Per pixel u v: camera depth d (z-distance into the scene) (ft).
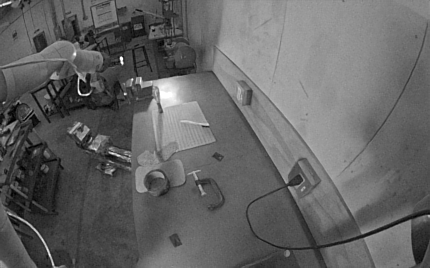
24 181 2.917
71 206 4.193
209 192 2.147
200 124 2.971
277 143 2.279
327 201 1.377
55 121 7.540
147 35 19.284
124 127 7.154
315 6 1.034
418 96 0.392
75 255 2.956
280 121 2.107
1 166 2.026
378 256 0.581
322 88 1.333
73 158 5.733
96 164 5.639
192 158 2.542
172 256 1.515
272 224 1.788
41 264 1.936
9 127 3.190
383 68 0.640
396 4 0.300
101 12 11.387
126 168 4.619
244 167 2.425
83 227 3.761
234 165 2.453
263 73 2.320
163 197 2.073
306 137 1.717
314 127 1.560
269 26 1.825
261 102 2.494
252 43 2.364
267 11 1.738
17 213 2.589
